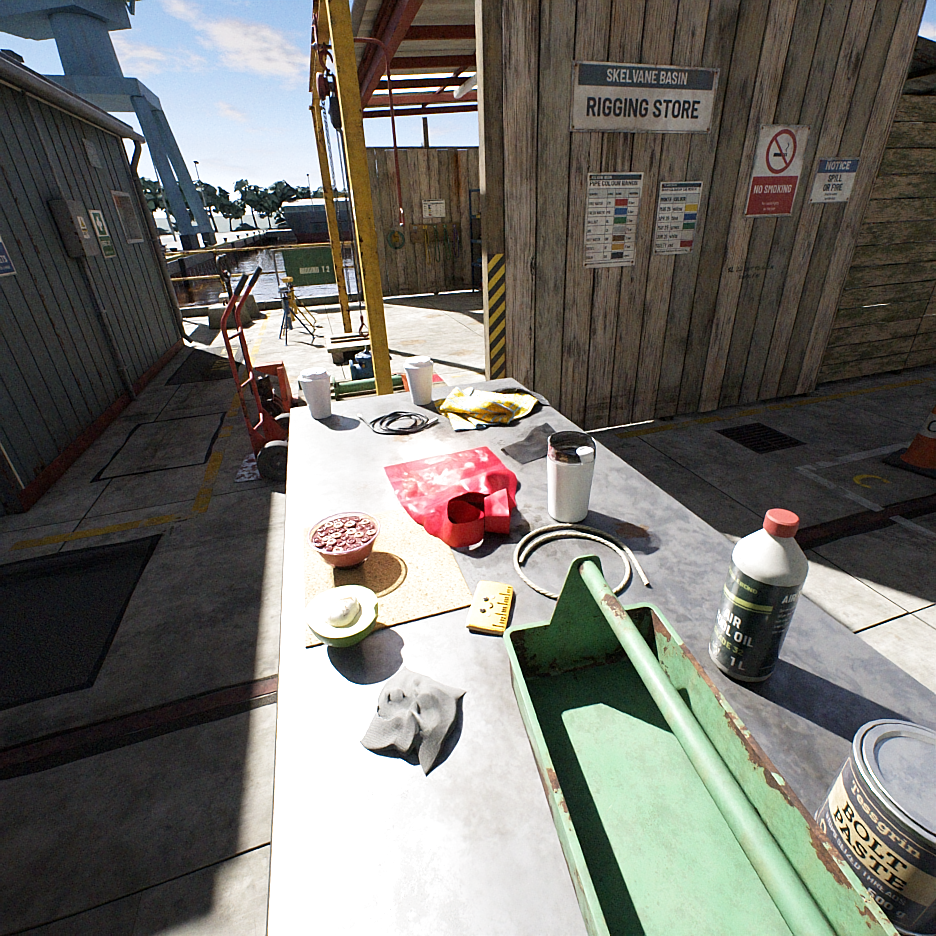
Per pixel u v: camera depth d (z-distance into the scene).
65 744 1.476
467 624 0.723
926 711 0.582
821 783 0.514
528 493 1.073
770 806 0.446
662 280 3.043
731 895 0.430
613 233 2.809
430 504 0.995
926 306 4.055
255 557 2.286
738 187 2.937
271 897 0.444
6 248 2.985
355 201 2.621
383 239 8.892
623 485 1.089
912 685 0.614
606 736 0.566
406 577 0.833
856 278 3.672
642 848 0.464
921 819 0.368
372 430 1.421
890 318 3.971
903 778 0.399
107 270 4.428
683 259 3.027
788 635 0.693
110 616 1.963
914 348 4.222
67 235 3.685
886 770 0.405
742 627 0.590
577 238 2.758
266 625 1.895
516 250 2.679
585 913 0.404
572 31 2.318
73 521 2.622
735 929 0.410
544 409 1.521
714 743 0.522
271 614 1.948
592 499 1.042
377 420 1.489
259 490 2.859
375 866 0.462
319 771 0.544
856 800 0.409
